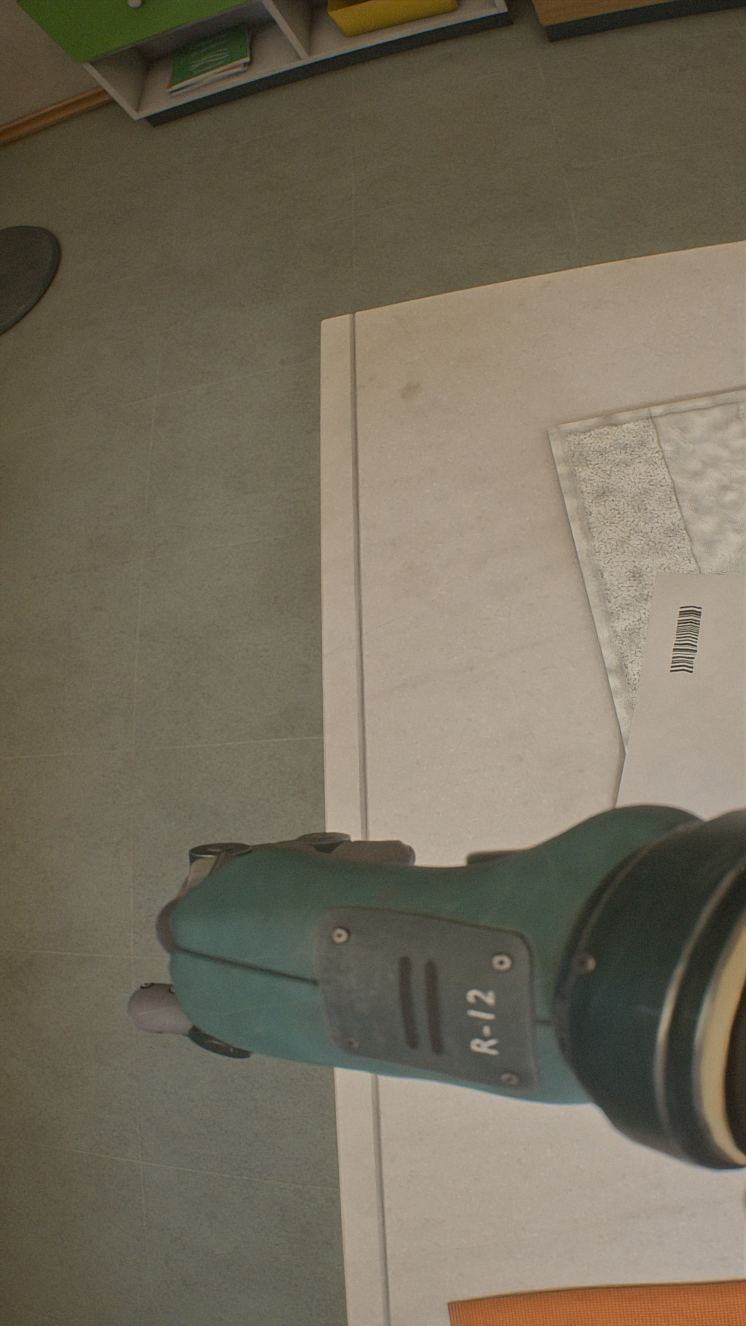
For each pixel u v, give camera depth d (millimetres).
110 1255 1276
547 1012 135
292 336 1618
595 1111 353
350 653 445
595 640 406
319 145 1751
